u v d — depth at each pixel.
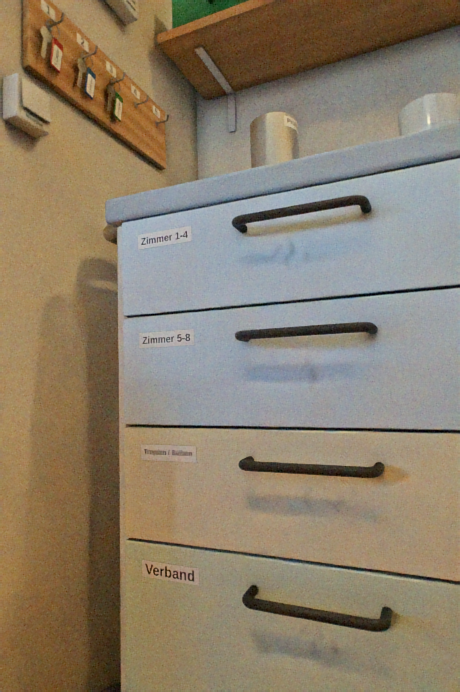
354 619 0.504
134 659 0.653
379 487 0.537
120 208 0.704
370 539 0.538
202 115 1.282
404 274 0.540
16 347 0.691
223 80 1.189
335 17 1.000
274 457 0.589
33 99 0.700
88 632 0.798
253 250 0.616
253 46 1.078
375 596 0.533
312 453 0.570
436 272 0.526
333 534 0.554
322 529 0.560
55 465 0.749
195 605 0.621
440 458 0.514
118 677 0.863
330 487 0.559
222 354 0.625
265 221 0.612
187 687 0.619
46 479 0.730
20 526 0.681
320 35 1.050
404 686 0.516
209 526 0.619
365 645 0.534
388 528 0.531
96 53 0.879
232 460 0.611
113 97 0.919
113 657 0.853
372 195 0.559
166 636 0.635
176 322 0.656
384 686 0.524
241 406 0.610
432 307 0.526
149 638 0.645
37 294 0.733
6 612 0.653
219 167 1.252
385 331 0.544
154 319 0.671
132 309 0.687
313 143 1.152
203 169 1.271
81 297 0.825
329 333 0.533
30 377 0.712
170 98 1.159
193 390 0.640
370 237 0.557
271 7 0.968
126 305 0.692
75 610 0.773
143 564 0.655
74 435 0.791
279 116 0.799
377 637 0.530
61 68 0.791
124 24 0.995
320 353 0.572
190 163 1.239
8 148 0.699
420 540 0.518
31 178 0.736
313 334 0.541
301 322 0.585
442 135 0.530
